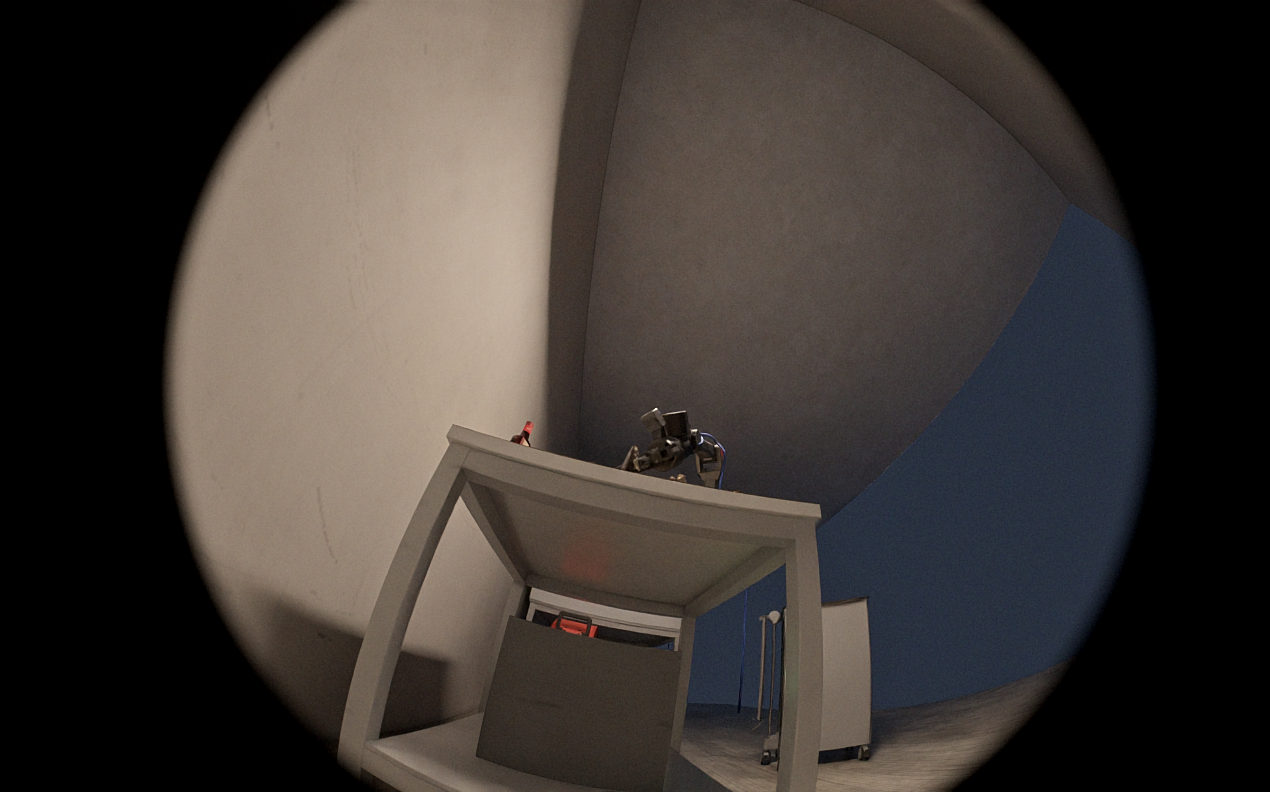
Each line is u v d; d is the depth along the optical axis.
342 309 0.421
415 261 0.595
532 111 0.813
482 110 0.592
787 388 2.897
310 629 0.307
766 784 0.655
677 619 2.149
